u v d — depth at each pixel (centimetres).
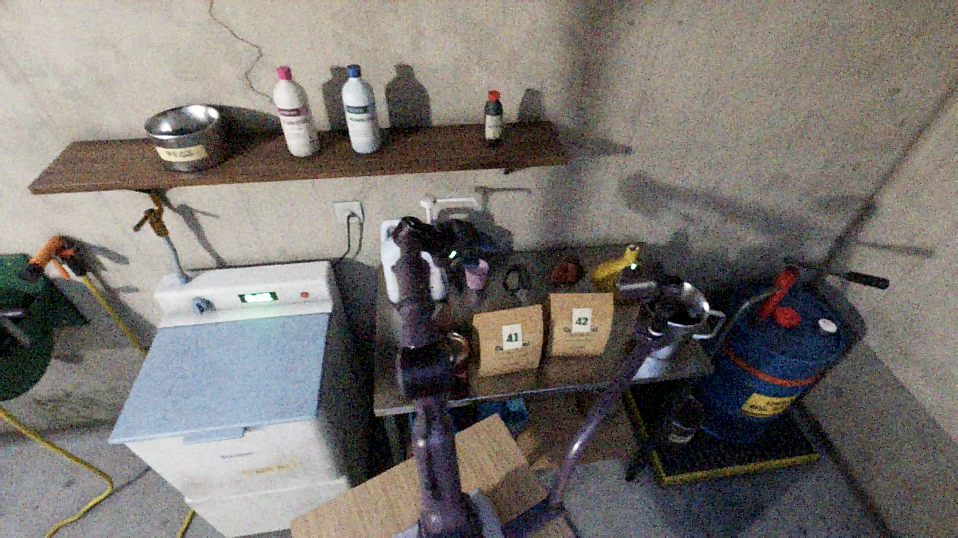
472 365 126.5
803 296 173.7
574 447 74.6
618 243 167.8
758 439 194.1
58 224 128.4
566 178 144.1
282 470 134.6
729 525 176.5
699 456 188.0
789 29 121.5
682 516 178.3
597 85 124.2
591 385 123.6
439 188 139.4
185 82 108.1
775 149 148.7
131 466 185.4
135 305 153.2
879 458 177.8
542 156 114.9
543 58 117.0
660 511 179.3
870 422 180.3
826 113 142.0
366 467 180.0
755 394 168.4
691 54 122.2
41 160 115.5
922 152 153.5
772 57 126.3
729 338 167.5
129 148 111.6
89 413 189.8
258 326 136.3
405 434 198.6
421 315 64.9
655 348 84.9
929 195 152.5
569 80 122.0
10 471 182.6
